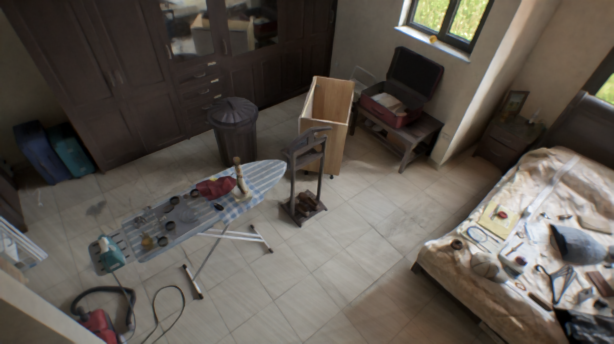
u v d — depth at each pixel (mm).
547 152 3155
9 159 3393
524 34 2910
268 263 2864
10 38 2831
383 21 3698
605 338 1904
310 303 2634
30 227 3012
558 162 3035
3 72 2939
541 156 3187
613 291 2279
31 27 2392
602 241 2598
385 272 2854
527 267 2341
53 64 2612
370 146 4029
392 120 3476
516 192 2931
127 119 3279
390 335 2489
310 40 4260
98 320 2288
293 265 2861
